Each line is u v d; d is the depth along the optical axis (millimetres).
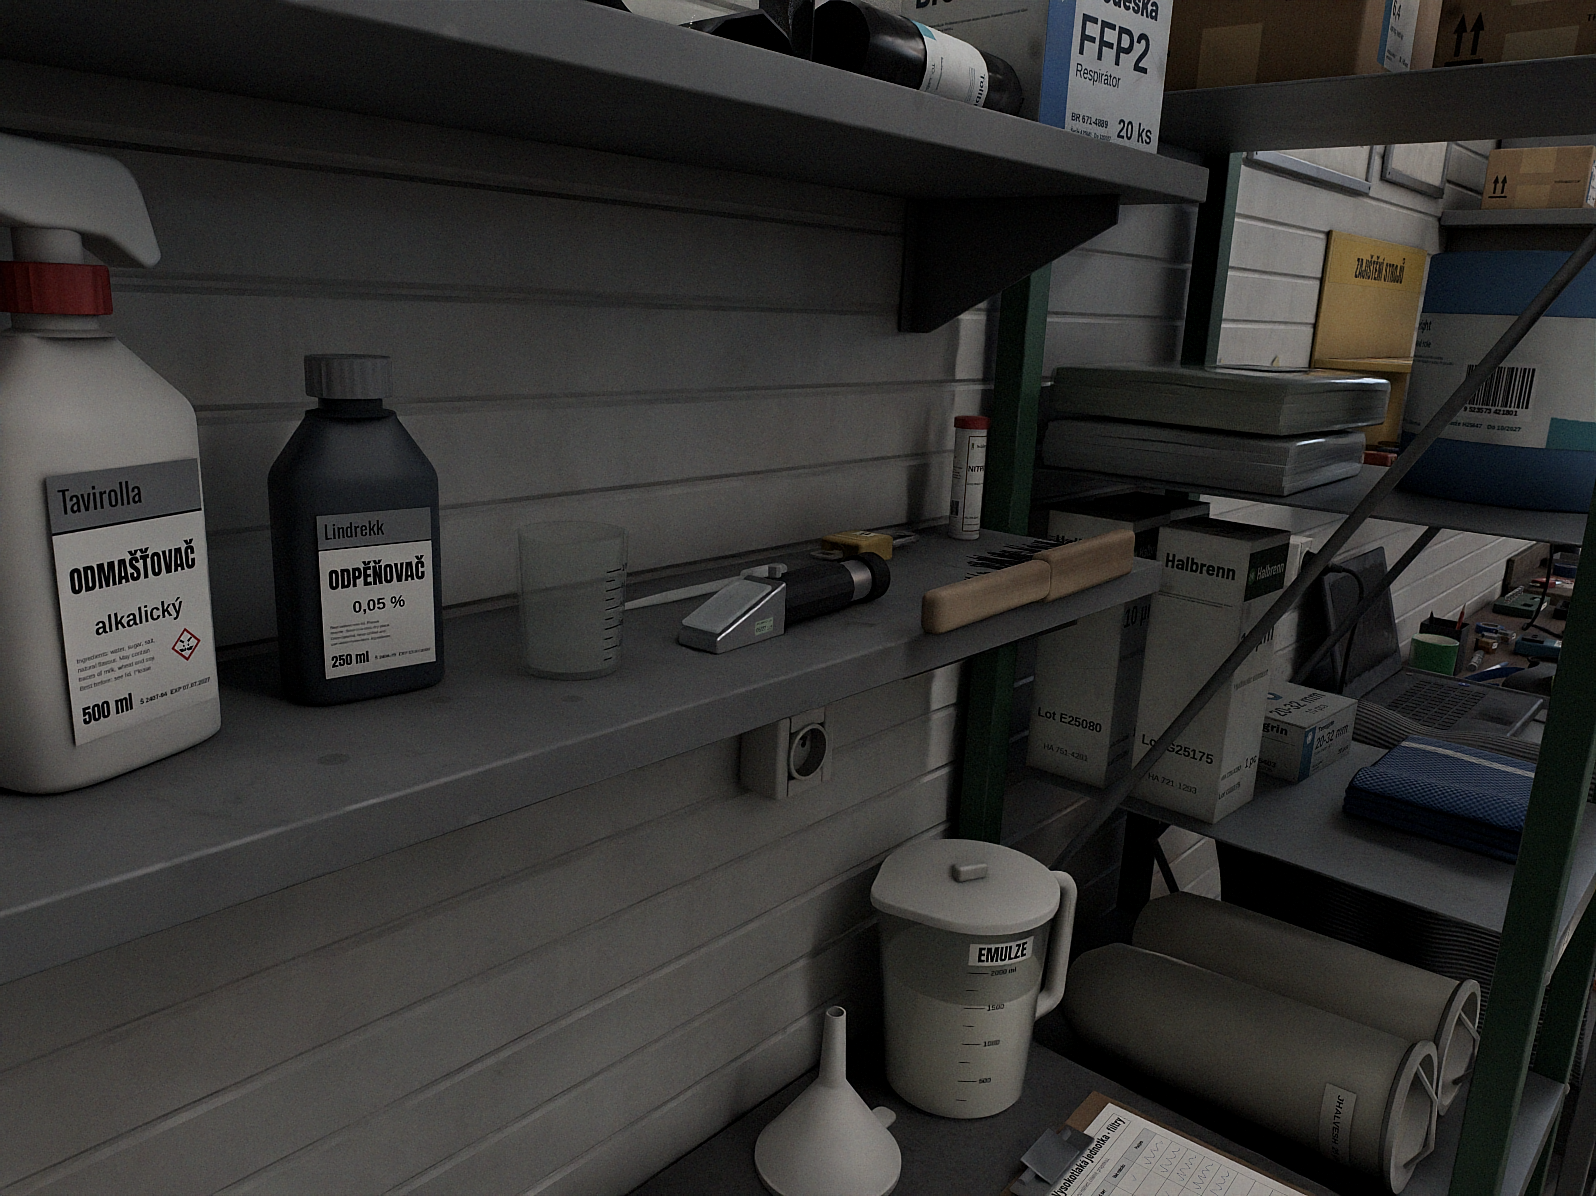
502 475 710
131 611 451
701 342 810
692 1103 963
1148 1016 1141
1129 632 1099
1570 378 929
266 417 600
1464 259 970
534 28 436
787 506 910
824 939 1060
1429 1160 1078
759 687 603
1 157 401
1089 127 815
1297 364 1663
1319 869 978
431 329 657
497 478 708
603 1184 901
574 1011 846
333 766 477
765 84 527
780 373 875
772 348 864
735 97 515
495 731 522
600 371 750
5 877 379
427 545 554
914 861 1052
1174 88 979
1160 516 1104
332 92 537
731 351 833
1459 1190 903
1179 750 1067
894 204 936
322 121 591
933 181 807
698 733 575
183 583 471
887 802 1094
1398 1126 991
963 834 1172
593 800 817
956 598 691
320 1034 691
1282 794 1130
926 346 1003
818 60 639
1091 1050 1218
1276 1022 1082
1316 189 1590
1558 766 814
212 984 635
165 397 458
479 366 684
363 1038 714
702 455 831
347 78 498
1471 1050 1192
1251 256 1473
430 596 561
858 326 932
